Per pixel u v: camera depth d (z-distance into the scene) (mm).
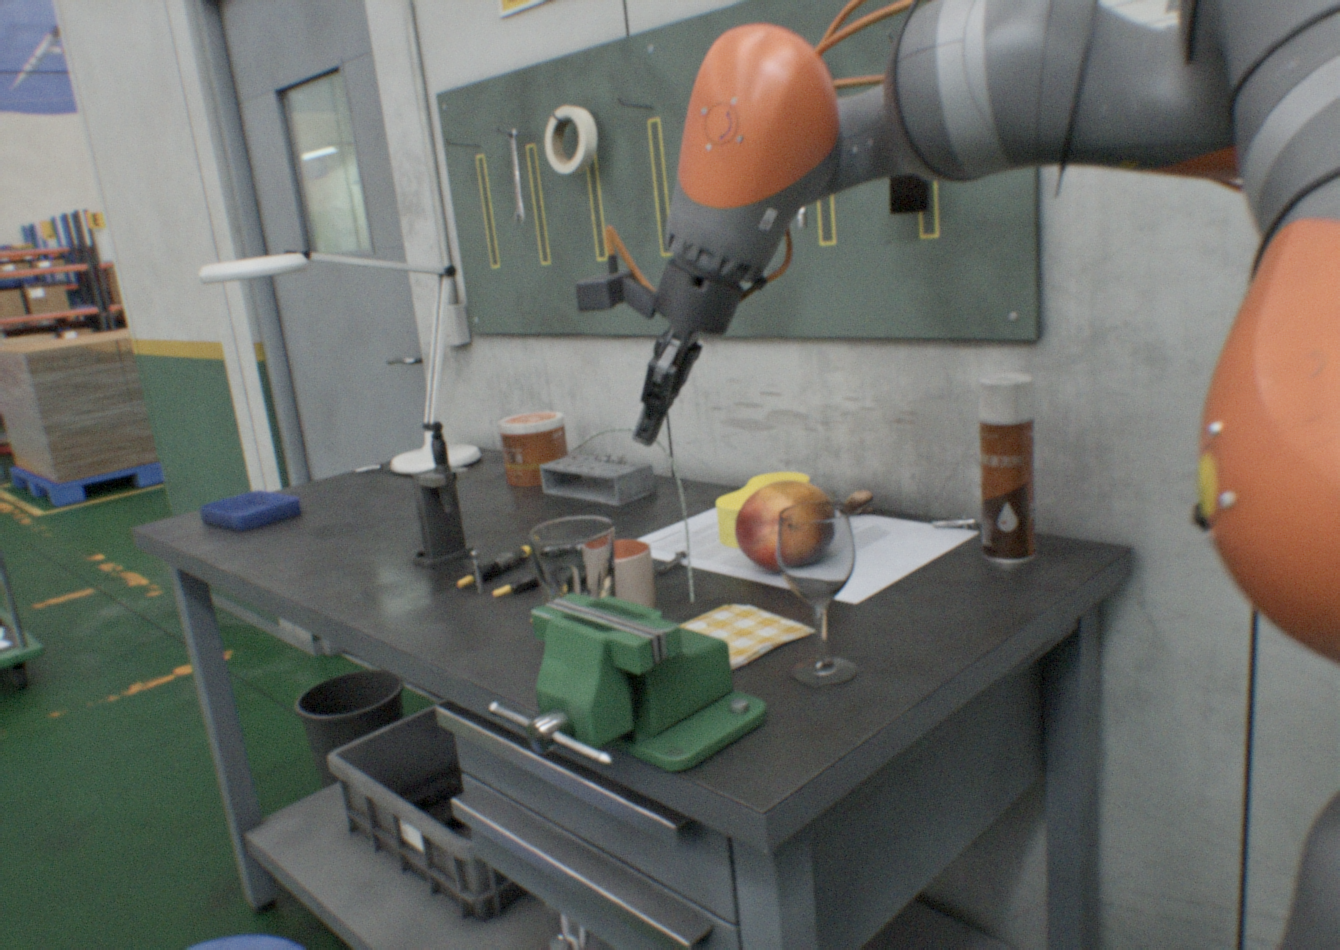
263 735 2848
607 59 1717
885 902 1089
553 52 1835
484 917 1671
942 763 1146
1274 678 1199
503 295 2094
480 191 2064
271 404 3183
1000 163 756
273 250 3039
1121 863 1404
